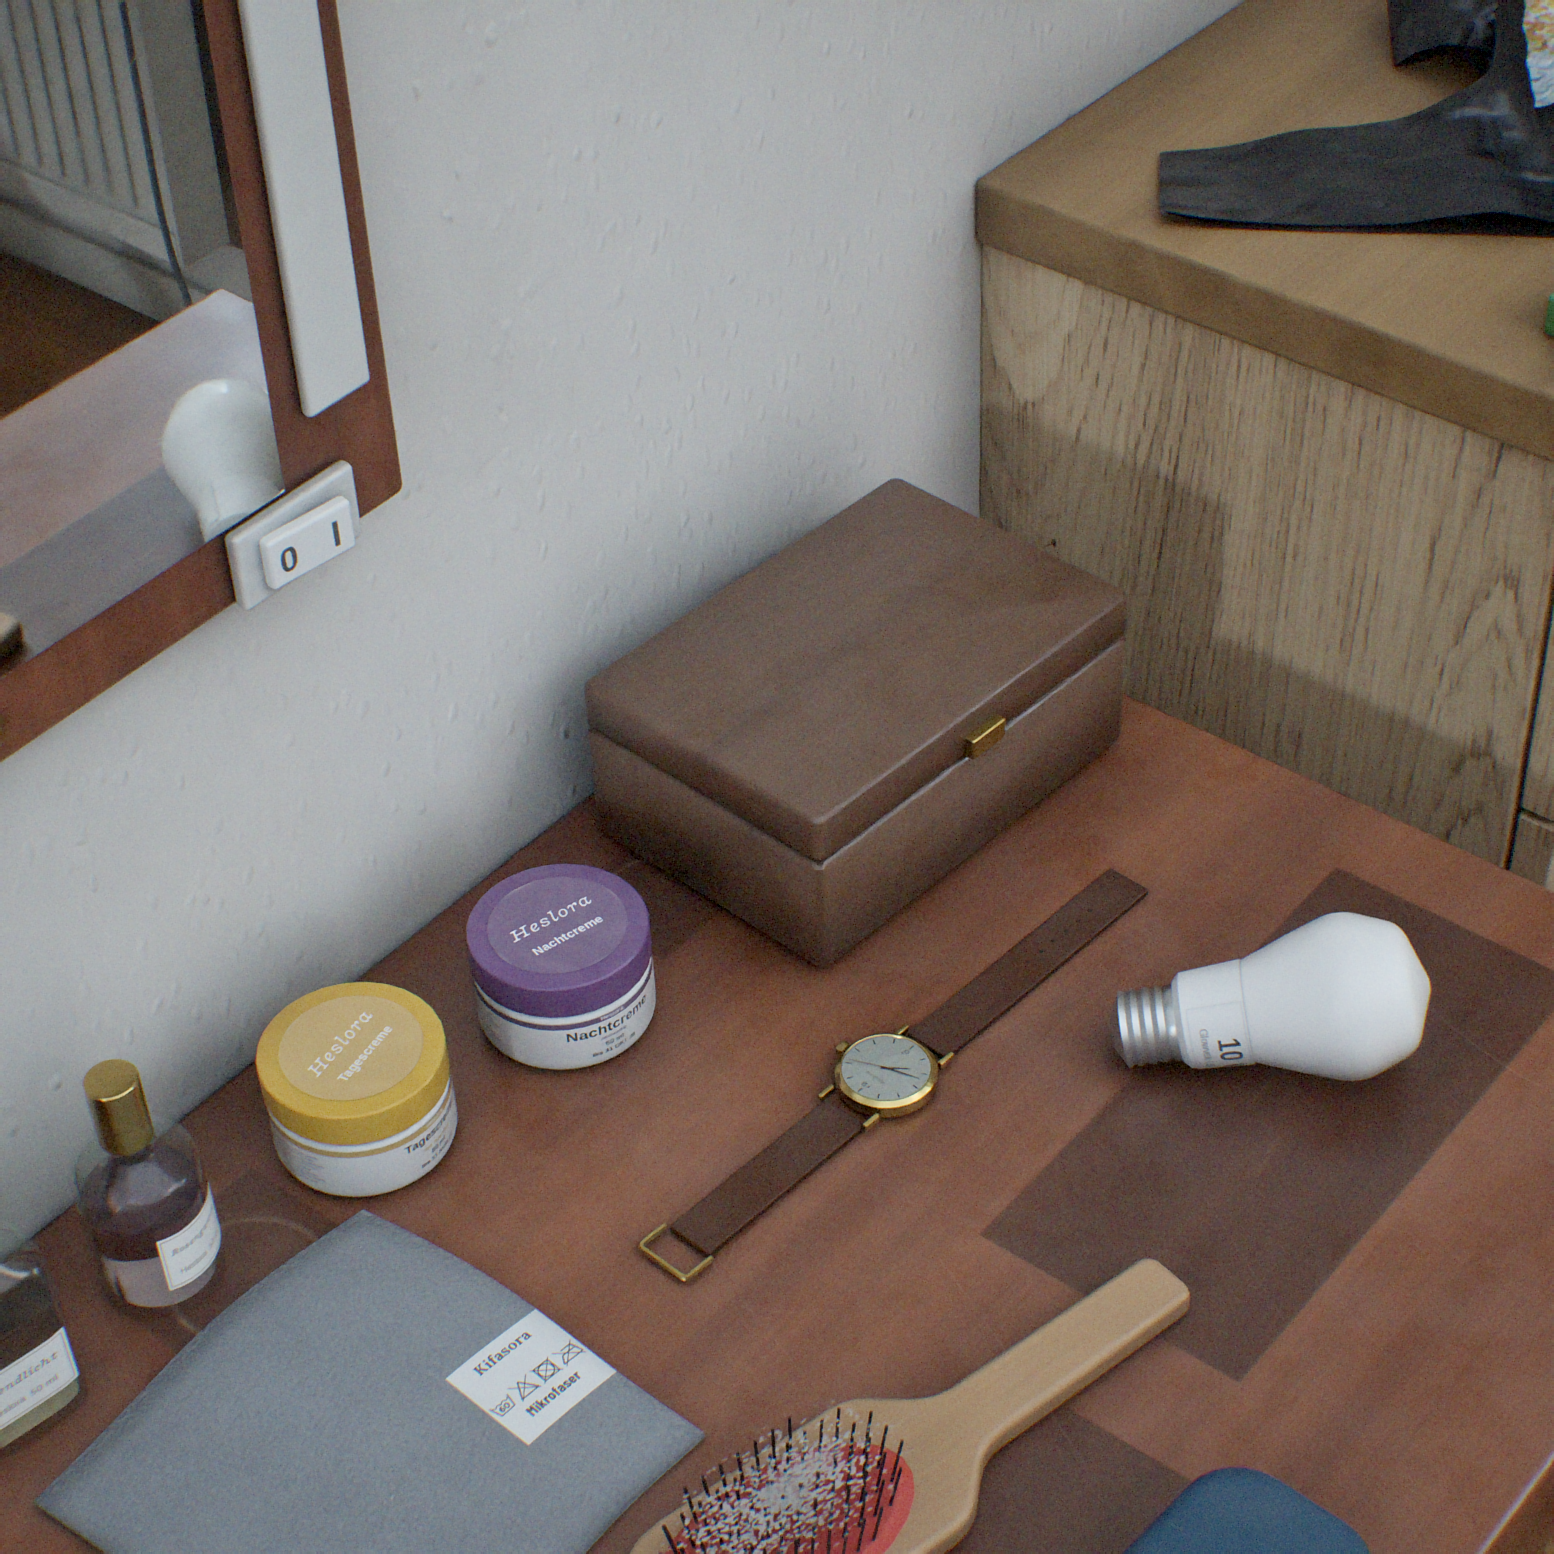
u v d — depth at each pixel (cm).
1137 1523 87.6
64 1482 89.8
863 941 106.9
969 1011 103.6
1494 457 109.0
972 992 104.3
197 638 93.1
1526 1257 94.6
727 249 106.8
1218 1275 94.7
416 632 101.7
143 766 93.5
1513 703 115.0
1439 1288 93.8
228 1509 88.9
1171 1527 82.0
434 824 107.0
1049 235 116.8
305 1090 96.6
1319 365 111.5
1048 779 111.2
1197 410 117.5
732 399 110.9
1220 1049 99.2
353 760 101.8
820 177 109.5
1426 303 109.9
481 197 95.1
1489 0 121.8
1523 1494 87.8
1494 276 111.2
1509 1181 97.1
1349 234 113.8
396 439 96.7
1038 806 112.0
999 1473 89.2
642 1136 100.2
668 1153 99.6
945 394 122.9
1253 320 112.4
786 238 109.4
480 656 105.1
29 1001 93.6
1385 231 113.6
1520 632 112.8
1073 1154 98.8
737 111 103.9
